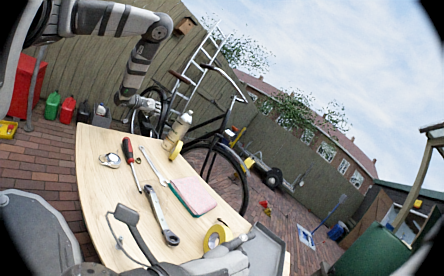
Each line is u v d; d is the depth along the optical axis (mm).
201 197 387
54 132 470
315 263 960
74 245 128
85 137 235
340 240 1822
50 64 358
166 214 258
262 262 243
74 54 551
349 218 2721
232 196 1847
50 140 401
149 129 1086
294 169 4292
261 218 1677
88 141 237
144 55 276
